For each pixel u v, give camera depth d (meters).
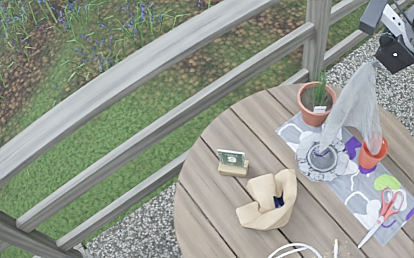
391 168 0.919
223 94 1.521
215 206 0.947
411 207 0.845
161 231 1.850
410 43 0.503
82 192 1.371
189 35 1.154
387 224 0.836
